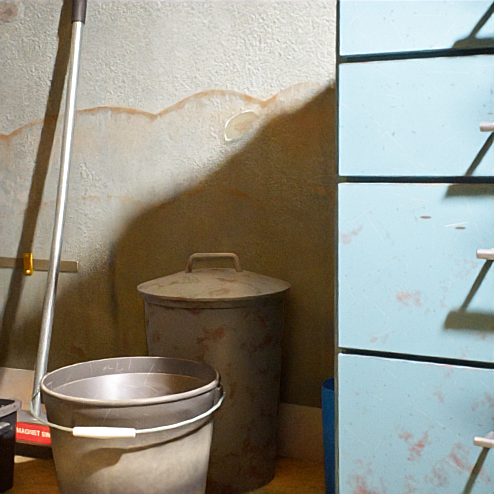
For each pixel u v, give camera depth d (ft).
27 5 7.135
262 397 5.891
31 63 7.185
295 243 6.345
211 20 6.441
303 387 6.446
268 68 6.287
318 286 6.305
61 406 4.879
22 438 6.536
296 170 6.279
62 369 5.427
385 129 3.922
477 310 3.835
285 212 6.353
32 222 7.367
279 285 5.946
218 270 6.101
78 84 7.011
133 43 6.749
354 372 4.115
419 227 3.904
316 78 6.139
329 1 6.039
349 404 4.144
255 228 6.472
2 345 7.657
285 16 6.189
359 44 3.932
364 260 4.032
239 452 5.854
